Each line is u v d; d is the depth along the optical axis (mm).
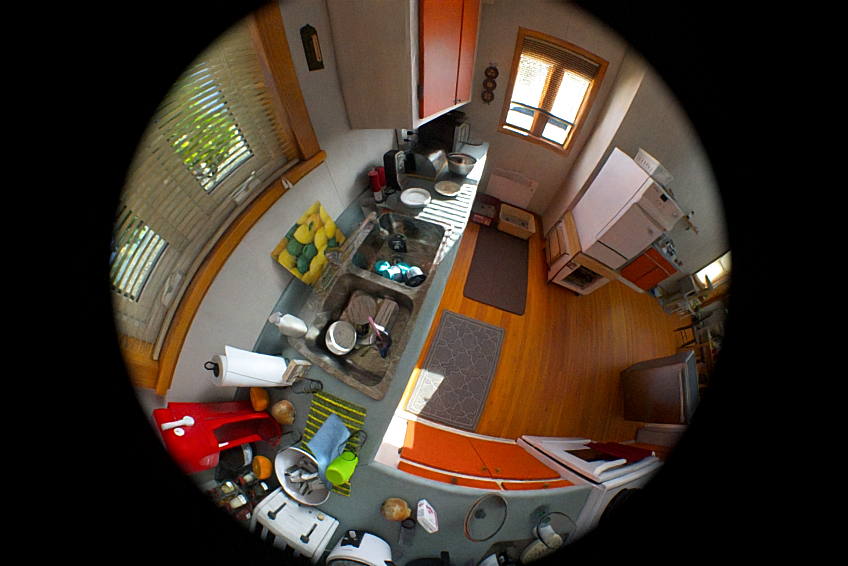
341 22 161
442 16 203
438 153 1010
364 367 659
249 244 372
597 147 804
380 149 833
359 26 182
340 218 753
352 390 476
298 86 256
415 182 1029
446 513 232
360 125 543
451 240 784
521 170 1632
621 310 1364
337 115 467
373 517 213
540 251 1804
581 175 1092
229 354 283
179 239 194
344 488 274
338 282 694
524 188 1734
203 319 246
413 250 963
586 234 1009
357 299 800
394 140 914
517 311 1443
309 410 422
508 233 1908
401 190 967
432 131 1054
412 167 997
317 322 616
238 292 364
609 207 745
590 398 942
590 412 867
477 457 588
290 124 319
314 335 610
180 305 176
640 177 431
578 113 825
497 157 1635
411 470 399
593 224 928
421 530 185
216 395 254
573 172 1239
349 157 651
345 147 598
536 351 1256
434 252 956
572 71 526
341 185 688
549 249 1513
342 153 601
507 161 1622
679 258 855
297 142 377
